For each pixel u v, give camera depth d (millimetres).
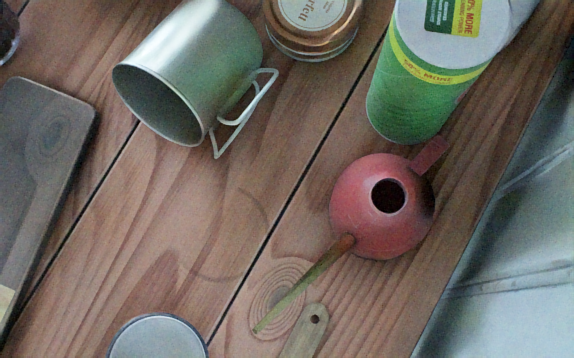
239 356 534
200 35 498
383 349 533
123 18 593
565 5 588
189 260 549
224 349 535
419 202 493
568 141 516
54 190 547
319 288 543
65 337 539
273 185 561
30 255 536
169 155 567
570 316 329
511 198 607
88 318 541
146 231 555
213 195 560
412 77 425
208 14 507
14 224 542
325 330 536
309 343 527
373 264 546
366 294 542
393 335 535
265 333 537
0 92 564
